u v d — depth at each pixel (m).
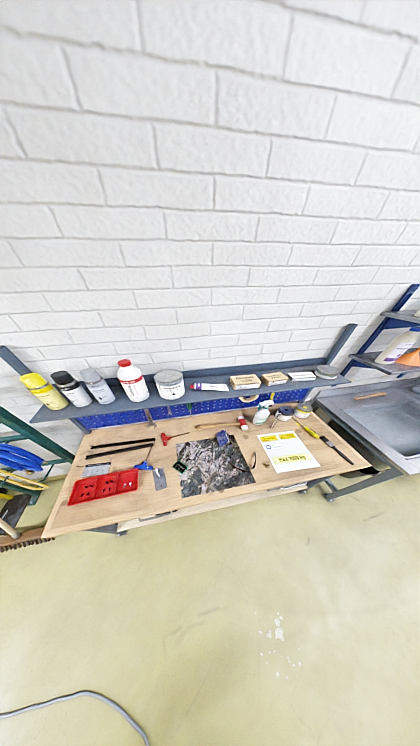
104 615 0.927
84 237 0.460
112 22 0.284
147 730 0.695
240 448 0.964
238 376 0.836
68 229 0.444
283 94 0.361
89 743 0.677
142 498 0.756
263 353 0.889
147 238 0.485
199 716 0.717
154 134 0.367
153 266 0.535
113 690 0.762
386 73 0.366
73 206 0.418
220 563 1.089
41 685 0.772
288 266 0.608
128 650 0.842
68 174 0.384
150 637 0.871
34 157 0.361
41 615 0.928
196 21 0.296
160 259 0.525
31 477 1.410
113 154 0.376
